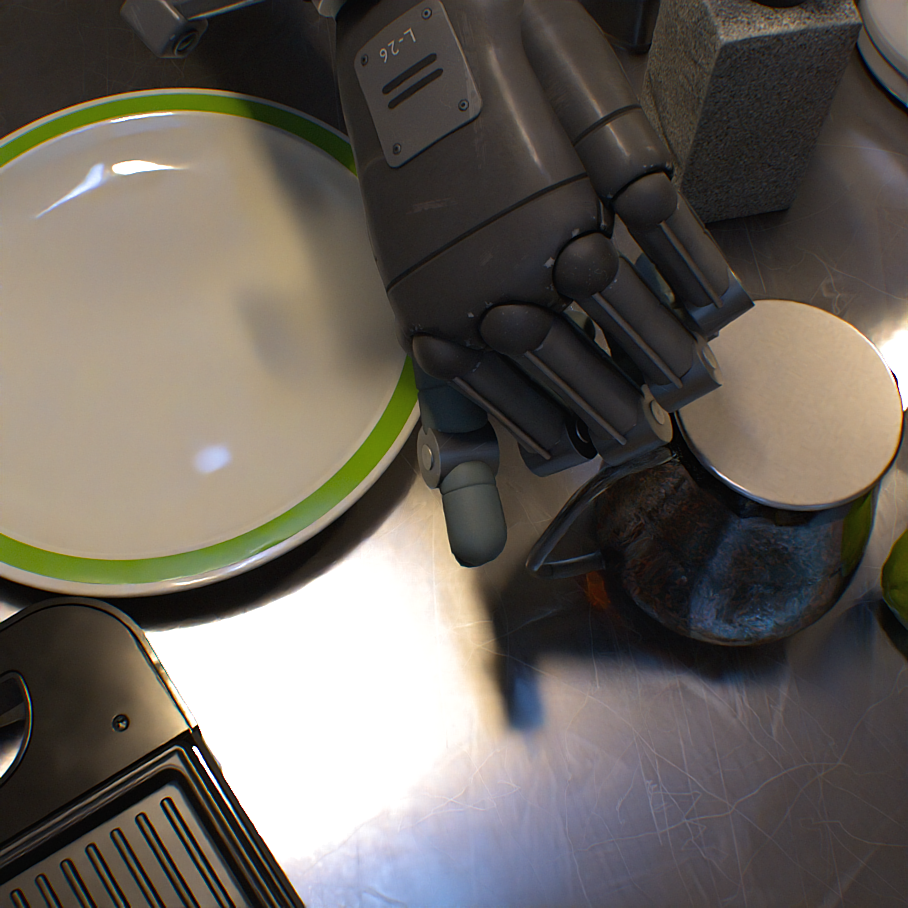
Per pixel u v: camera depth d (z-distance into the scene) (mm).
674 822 461
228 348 546
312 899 446
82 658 448
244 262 568
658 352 347
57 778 427
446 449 374
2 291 559
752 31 481
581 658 491
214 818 420
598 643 494
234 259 569
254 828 423
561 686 486
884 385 407
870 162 615
